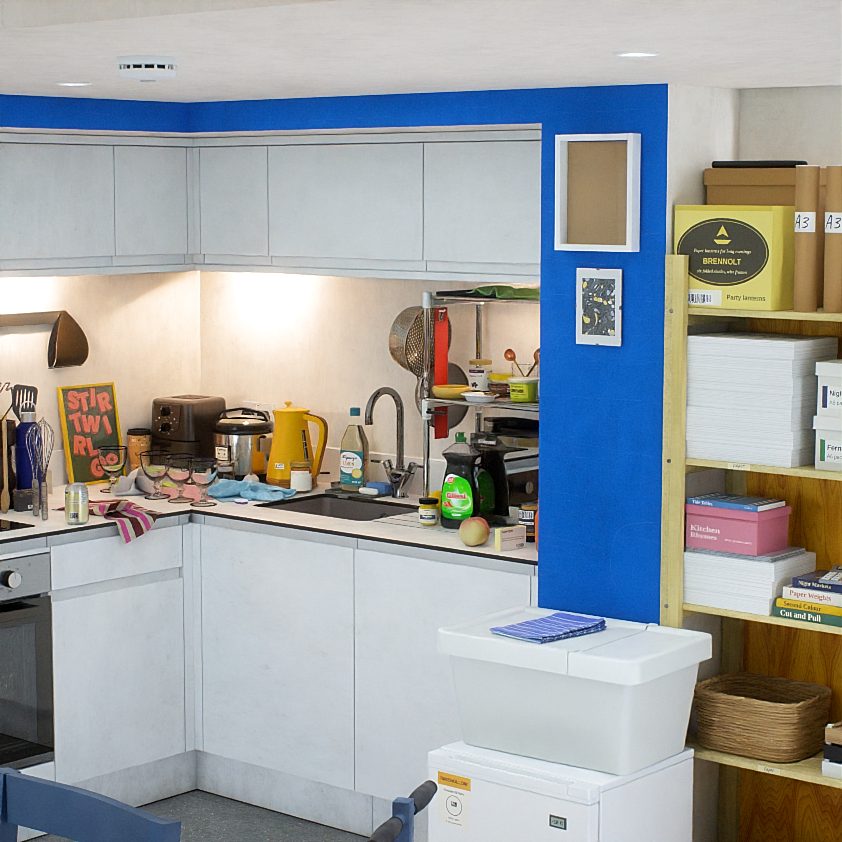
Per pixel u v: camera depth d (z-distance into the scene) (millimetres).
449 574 5356
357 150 5835
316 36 3325
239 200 6168
